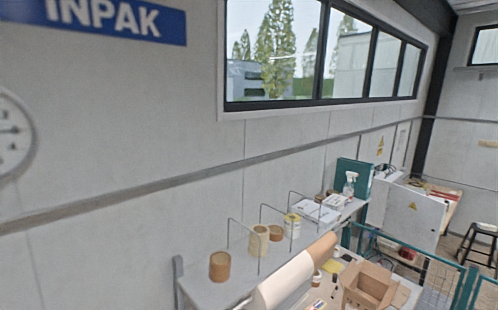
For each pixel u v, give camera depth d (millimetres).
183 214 1187
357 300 1570
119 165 935
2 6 644
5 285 773
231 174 1354
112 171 922
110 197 915
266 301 1326
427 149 4218
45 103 748
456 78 3805
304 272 1563
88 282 946
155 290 1167
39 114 743
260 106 1430
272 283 1399
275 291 1382
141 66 915
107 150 895
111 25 820
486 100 3594
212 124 1195
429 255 1996
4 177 685
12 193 738
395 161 3620
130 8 848
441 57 3900
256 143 1442
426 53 3583
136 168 982
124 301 1068
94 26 789
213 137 1215
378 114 2729
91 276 949
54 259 851
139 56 903
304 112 1706
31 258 810
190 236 1246
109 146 897
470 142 3797
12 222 735
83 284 935
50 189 801
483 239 3847
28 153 713
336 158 2226
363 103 2386
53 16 716
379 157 3068
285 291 1429
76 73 785
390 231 2538
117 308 1052
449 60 3836
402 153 3802
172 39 970
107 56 834
